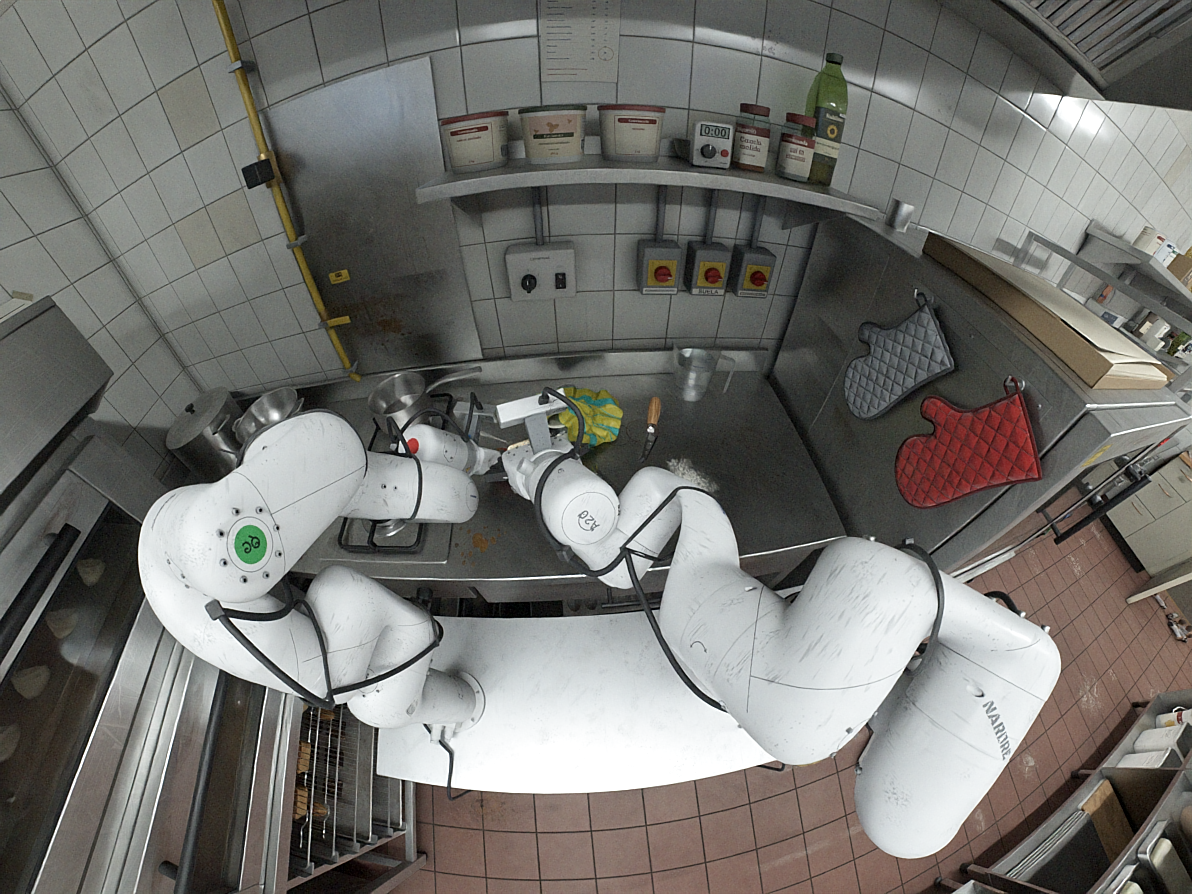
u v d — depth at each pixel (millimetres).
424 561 681
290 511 206
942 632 129
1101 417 194
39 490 154
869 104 486
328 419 266
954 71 369
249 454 248
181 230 503
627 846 825
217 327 742
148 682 244
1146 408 217
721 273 782
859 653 136
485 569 682
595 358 1012
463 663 614
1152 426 189
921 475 482
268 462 197
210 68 286
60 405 139
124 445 562
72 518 181
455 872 717
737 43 432
